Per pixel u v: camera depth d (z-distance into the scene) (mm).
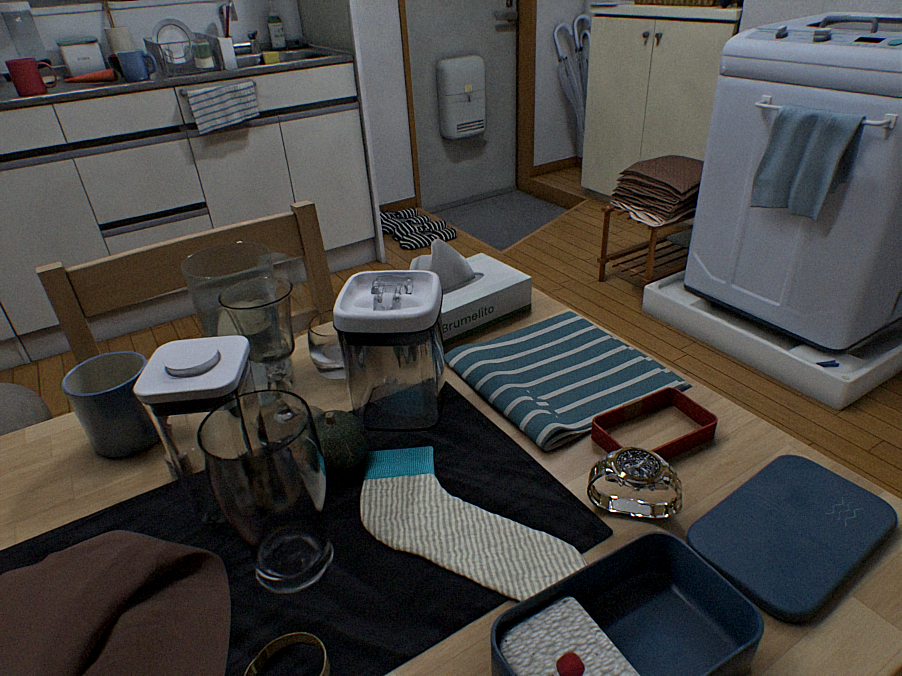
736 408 676
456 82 3135
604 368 746
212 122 2089
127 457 662
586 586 466
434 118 3274
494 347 789
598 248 2736
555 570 505
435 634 469
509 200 3605
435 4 3008
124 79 2074
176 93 2035
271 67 2151
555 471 609
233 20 2266
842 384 1686
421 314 587
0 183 1888
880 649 441
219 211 2274
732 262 1983
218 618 484
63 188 1981
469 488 594
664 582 493
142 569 489
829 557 493
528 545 528
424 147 3317
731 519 531
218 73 2072
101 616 456
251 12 2493
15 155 1912
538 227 3230
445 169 3448
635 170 2239
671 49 2577
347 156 2446
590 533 541
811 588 471
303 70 2216
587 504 571
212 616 484
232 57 2134
